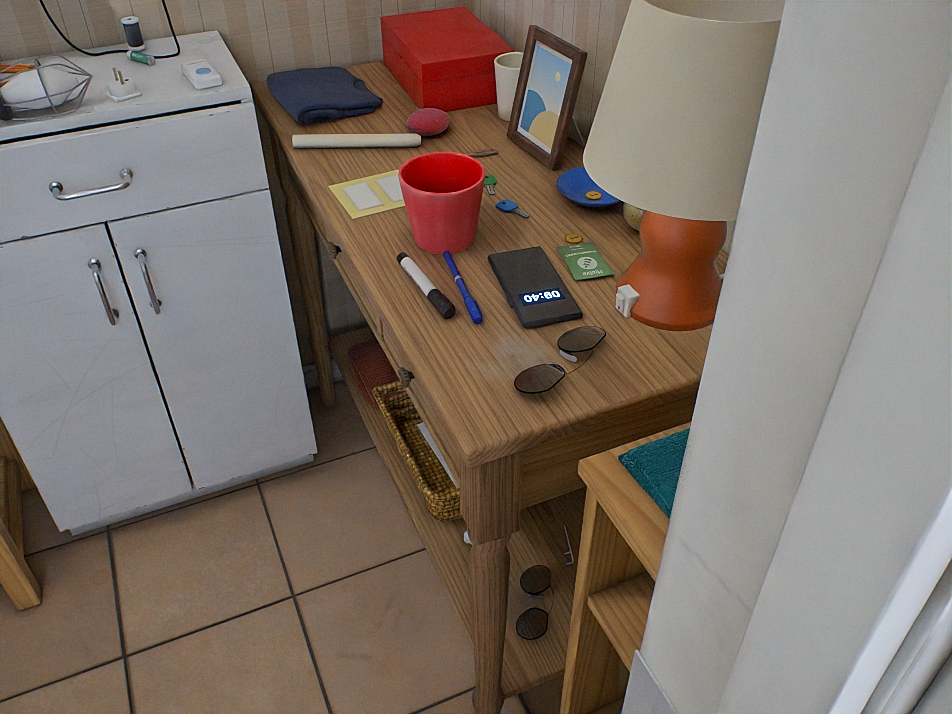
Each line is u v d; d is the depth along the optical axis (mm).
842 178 142
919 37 122
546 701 1397
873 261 141
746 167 760
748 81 723
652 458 721
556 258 1049
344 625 1508
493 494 880
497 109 1390
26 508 1718
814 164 147
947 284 114
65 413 1421
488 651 1088
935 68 121
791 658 174
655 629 261
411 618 1518
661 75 744
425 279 988
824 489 150
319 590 1564
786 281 162
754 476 190
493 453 810
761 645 183
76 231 1244
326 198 1167
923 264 117
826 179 146
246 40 1471
